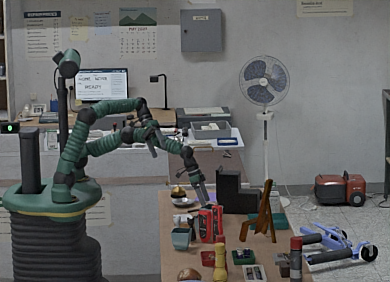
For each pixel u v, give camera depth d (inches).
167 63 359.65
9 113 347.23
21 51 356.52
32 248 218.18
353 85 364.07
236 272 194.93
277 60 348.59
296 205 359.25
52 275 220.02
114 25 356.13
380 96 365.30
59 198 211.75
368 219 342.91
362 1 358.08
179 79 360.98
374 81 364.10
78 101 355.51
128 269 286.78
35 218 217.29
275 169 369.09
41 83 359.13
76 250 219.49
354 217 345.26
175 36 357.84
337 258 298.13
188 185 248.44
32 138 217.69
